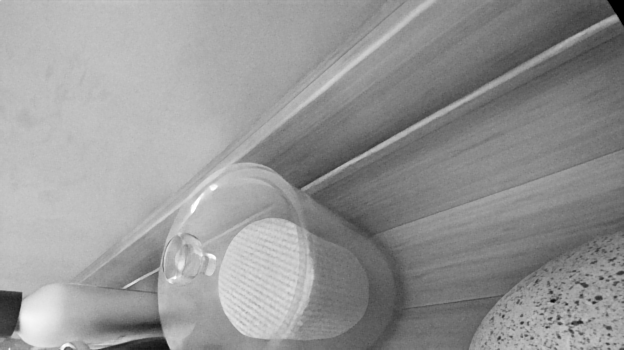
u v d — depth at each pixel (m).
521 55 0.115
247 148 0.151
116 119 0.149
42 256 0.318
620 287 0.059
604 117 0.100
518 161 0.115
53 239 0.279
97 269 0.319
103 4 0.104
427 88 0.125
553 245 0.103
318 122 0.137
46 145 0.164
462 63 0.116
